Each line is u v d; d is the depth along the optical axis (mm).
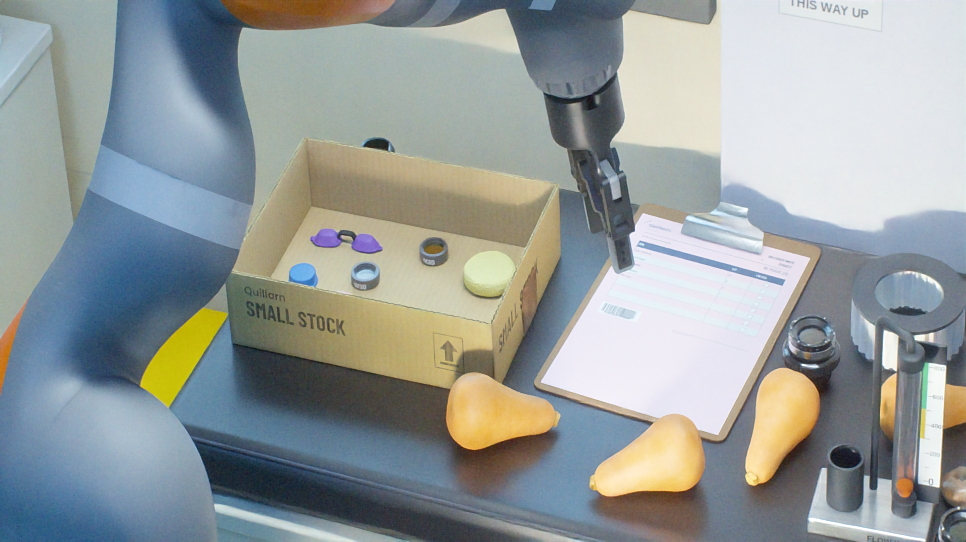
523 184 3117
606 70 2594
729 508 2823
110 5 3568
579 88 2592
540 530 2825
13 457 2231
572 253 3154
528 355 3022
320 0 2216
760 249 3127
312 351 3026
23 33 3577
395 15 2361
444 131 3460
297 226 3203
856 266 3111
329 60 3475
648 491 2849
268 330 3033
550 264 3110
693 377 2975
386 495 2882
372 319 2973
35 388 2245
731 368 2983
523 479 2872
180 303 2259
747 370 2979
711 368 2984
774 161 3175
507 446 2912
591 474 2873
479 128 3437
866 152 3122
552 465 2886
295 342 3028
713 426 2913
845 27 3054
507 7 2455
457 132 3453
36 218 3642
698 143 3322
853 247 3191
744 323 3039
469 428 2872
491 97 3407
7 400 2252
